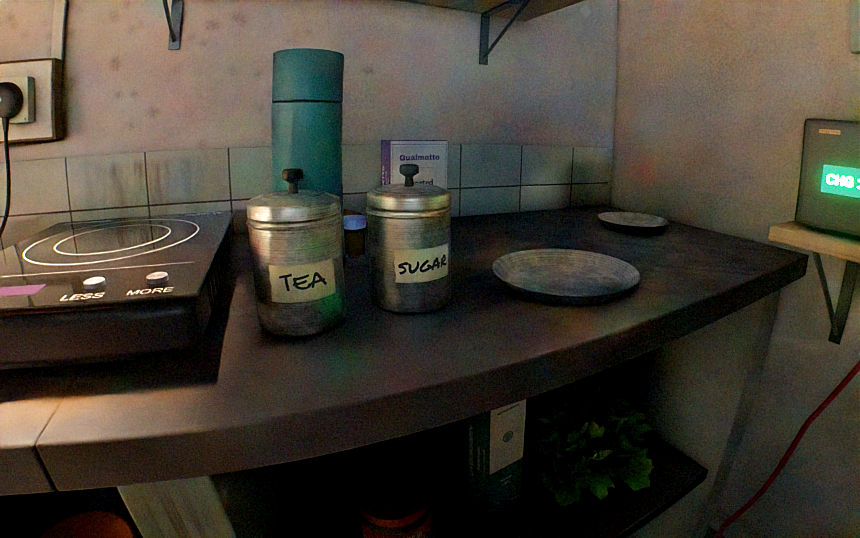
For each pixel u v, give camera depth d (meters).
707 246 0.698
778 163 0.710
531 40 0.911
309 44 0.670
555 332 0.373
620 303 0.443
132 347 0.226
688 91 0.876
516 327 0.381
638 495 0.689
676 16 0.877
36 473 0.137
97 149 0.500
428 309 0.400
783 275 0.587
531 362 0.326
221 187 0.622
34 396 0.171
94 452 0.159
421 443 0.829
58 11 0.410
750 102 0.749
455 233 0.734
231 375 0.258
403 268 0.383
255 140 0.652
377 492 0.499
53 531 0.305
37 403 0.167
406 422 0.274
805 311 0.671
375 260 0.392
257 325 0.340
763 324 0.672
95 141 0.496
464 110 0.857
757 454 0.743
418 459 0.778
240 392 0.241
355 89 0.732
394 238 0.379
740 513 0.586
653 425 0.878
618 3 1.026
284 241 0.310
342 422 0.248
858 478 0.546
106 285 0.233
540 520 0.636
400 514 0.465
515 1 0.731
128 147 0.531
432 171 0.718
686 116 0.888
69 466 0.149
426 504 0.494
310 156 0.449
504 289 0.477
